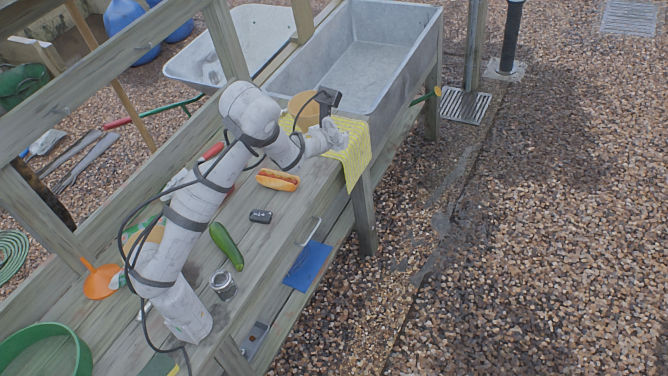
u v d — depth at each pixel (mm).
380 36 2423
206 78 2896
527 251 2181
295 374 1958
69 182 3045
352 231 2426
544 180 2455
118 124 2492
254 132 875
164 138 3232
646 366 1760
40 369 1204
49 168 3170
